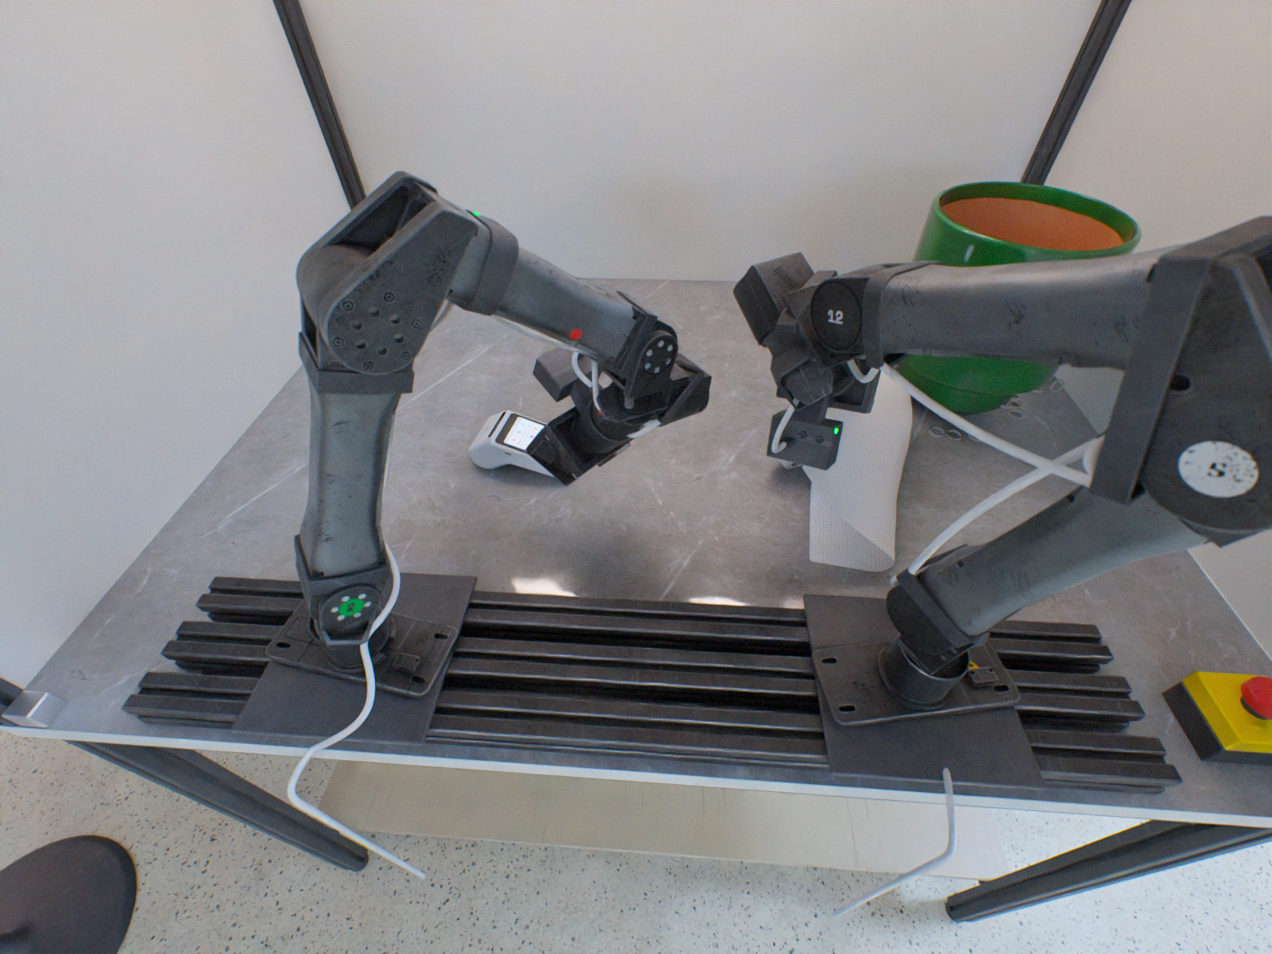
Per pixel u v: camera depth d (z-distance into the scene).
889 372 0.407
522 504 0.784
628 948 1.139
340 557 0.460
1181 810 0.513
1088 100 0.930
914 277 0.373
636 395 0.538
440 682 0.557
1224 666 0.609
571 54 0.967
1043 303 0.298
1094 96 0.917
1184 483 0.257
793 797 1.123
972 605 0.414
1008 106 0.978
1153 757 0.514
